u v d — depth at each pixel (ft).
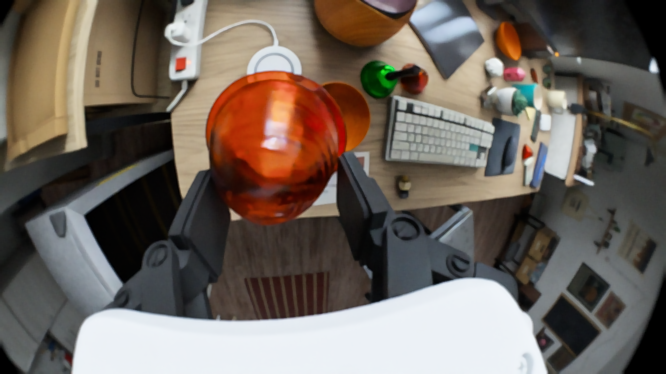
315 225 4.294
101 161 2.782
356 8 0.677
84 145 0.527
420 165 1.456
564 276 3.622
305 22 0.972
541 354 3.146
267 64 1.005
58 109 0.337
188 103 1.006
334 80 1.135
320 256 4.622
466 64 1.227
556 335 2.823
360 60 1.114
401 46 1.114
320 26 0.996
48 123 0.311
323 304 5.291
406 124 1.217
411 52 1.139
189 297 0.184
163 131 3.014
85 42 0.344
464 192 1.670
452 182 1.589
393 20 0.713
